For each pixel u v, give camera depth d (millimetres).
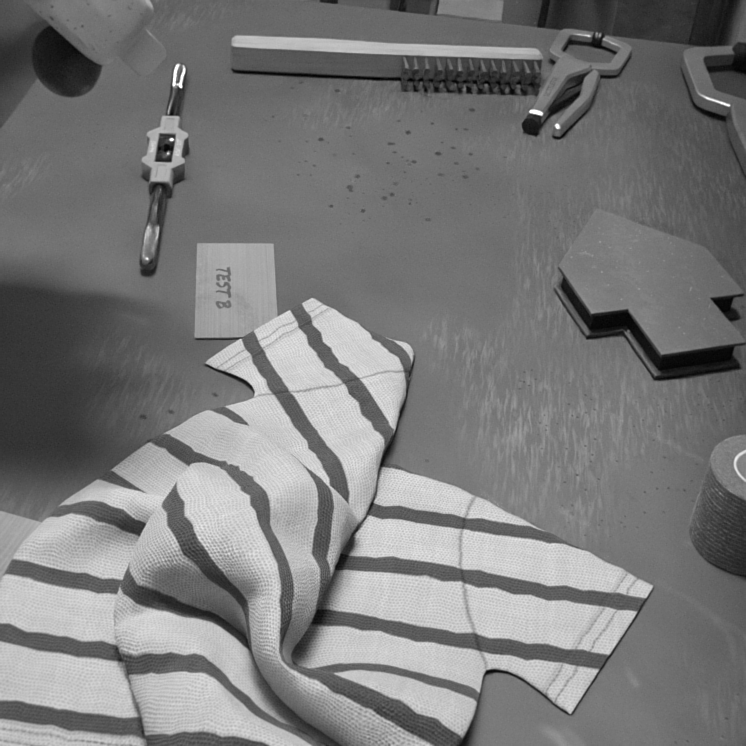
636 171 942
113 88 982
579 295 778
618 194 914
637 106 1024
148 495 608
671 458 698
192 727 505
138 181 880
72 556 600
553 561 628
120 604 563
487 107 1004
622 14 2146
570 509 662
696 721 564
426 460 682
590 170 938
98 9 512
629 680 579
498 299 803
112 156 903
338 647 572
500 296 805
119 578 600
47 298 769
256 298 782
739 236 882
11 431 676
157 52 597
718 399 741
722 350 758
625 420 721
